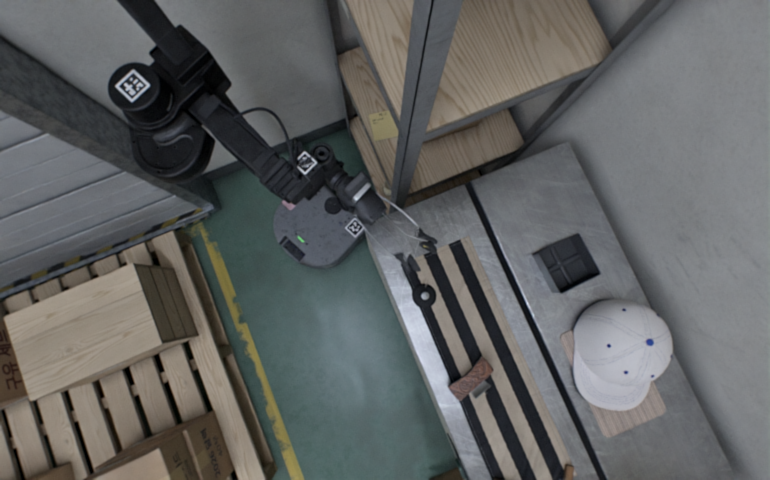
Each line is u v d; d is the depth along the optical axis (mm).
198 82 619
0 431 1405
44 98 796
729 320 718
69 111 863
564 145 917
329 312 1604
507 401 842
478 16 706
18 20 728
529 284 875
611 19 704
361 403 1560
